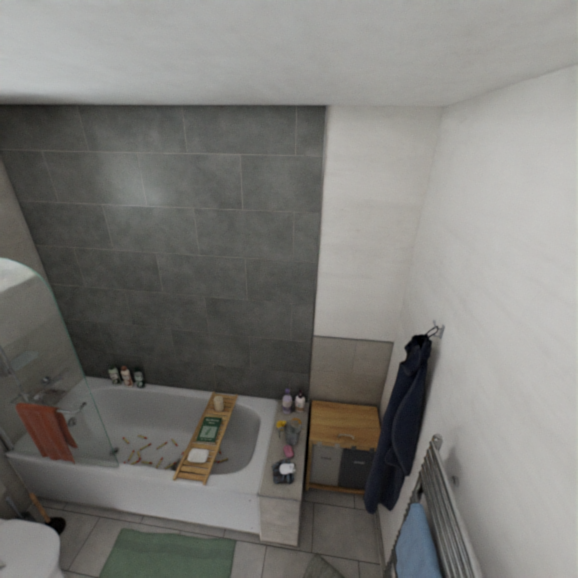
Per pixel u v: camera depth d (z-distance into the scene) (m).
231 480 1.773
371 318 1.922
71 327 2.295
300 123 1.480
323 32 0.479
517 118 0.823
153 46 0.567
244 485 1.748
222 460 2.283
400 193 1.570
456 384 1.064
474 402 0.936
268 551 1.896
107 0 0.381
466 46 0.534
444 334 1.199
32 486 2.044
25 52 0.622
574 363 0.586
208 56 0.629
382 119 1.433
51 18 0.441
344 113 1.443
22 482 2.028
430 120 1.409
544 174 0.705
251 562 1.844
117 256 1.957
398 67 0.690
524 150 0.783
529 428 0.693
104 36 0.517
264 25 0.454
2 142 1.719
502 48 0.542
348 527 2.022
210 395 2.370
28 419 1.604
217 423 2.093
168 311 2.101
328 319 1.967
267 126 1.505
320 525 2.031
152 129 1.581
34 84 1.005
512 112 0.848
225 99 1.298
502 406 0.797
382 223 1.650
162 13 0.418
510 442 0.754
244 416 2.331
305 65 0.689
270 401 2.328
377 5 0.382
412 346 1.291
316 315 1.965
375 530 2.009
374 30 0.466
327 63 0.668
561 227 0.643
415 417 1.328
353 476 2.115
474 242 1.011
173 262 1.921
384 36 0.492
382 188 1.570
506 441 0.770
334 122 1.465
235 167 1.613
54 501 2.135
